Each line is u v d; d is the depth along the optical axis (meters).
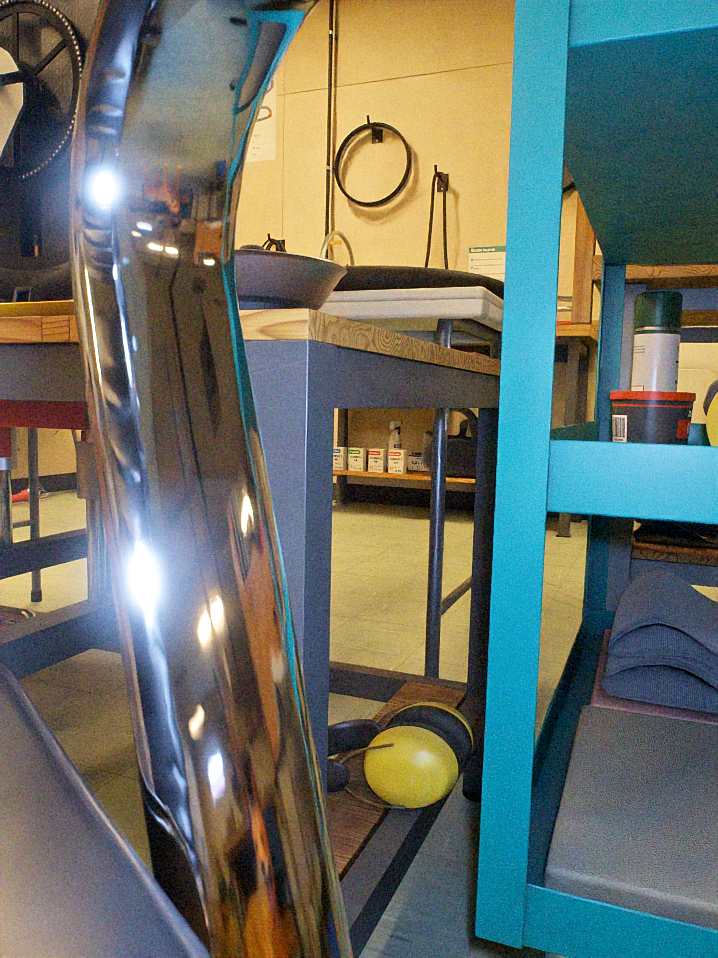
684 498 0.470
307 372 0.435
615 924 0.511
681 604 0.992
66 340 0.499
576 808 0.645
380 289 1.187
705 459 0.464
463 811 1.039
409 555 2.768
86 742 1.217
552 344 0.488
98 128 0.173
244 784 0.168
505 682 0.521
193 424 0.182
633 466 0.480
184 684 0.166
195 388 0.185
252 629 0.179
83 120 0.171
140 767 0.161
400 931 0.798
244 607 0.179
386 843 0.689
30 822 0.145
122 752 1.186
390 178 3.945
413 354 0.614
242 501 0.186
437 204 3.864
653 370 1.083
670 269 1.300
